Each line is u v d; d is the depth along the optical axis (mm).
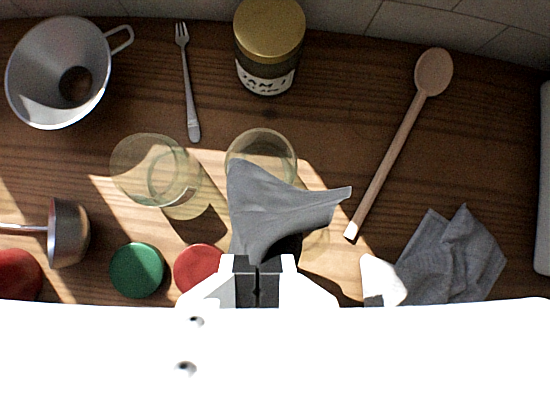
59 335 74
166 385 63
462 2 287
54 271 374
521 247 372
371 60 380
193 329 78
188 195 334
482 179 375
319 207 129
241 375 66
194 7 356
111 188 377
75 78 381
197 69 380
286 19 273
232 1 339
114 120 379
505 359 67
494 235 373
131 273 360
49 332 75
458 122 377
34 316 80
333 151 377
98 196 377
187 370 65
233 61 381
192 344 74
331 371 67
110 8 365
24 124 380
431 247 370
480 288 359
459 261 360
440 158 376
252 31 273
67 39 337
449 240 360
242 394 62
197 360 70
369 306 353
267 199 182
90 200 377
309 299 103
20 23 384
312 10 342
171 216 376
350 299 372
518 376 61
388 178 375
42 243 375
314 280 372
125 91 380
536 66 372
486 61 379
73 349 70
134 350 72
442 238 363
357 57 380
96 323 79
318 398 61
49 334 74
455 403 57
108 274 374
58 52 344
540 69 377
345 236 374
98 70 341
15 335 73
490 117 377
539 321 77
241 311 87
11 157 379
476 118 377
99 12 374
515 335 73
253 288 122
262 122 378
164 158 378
